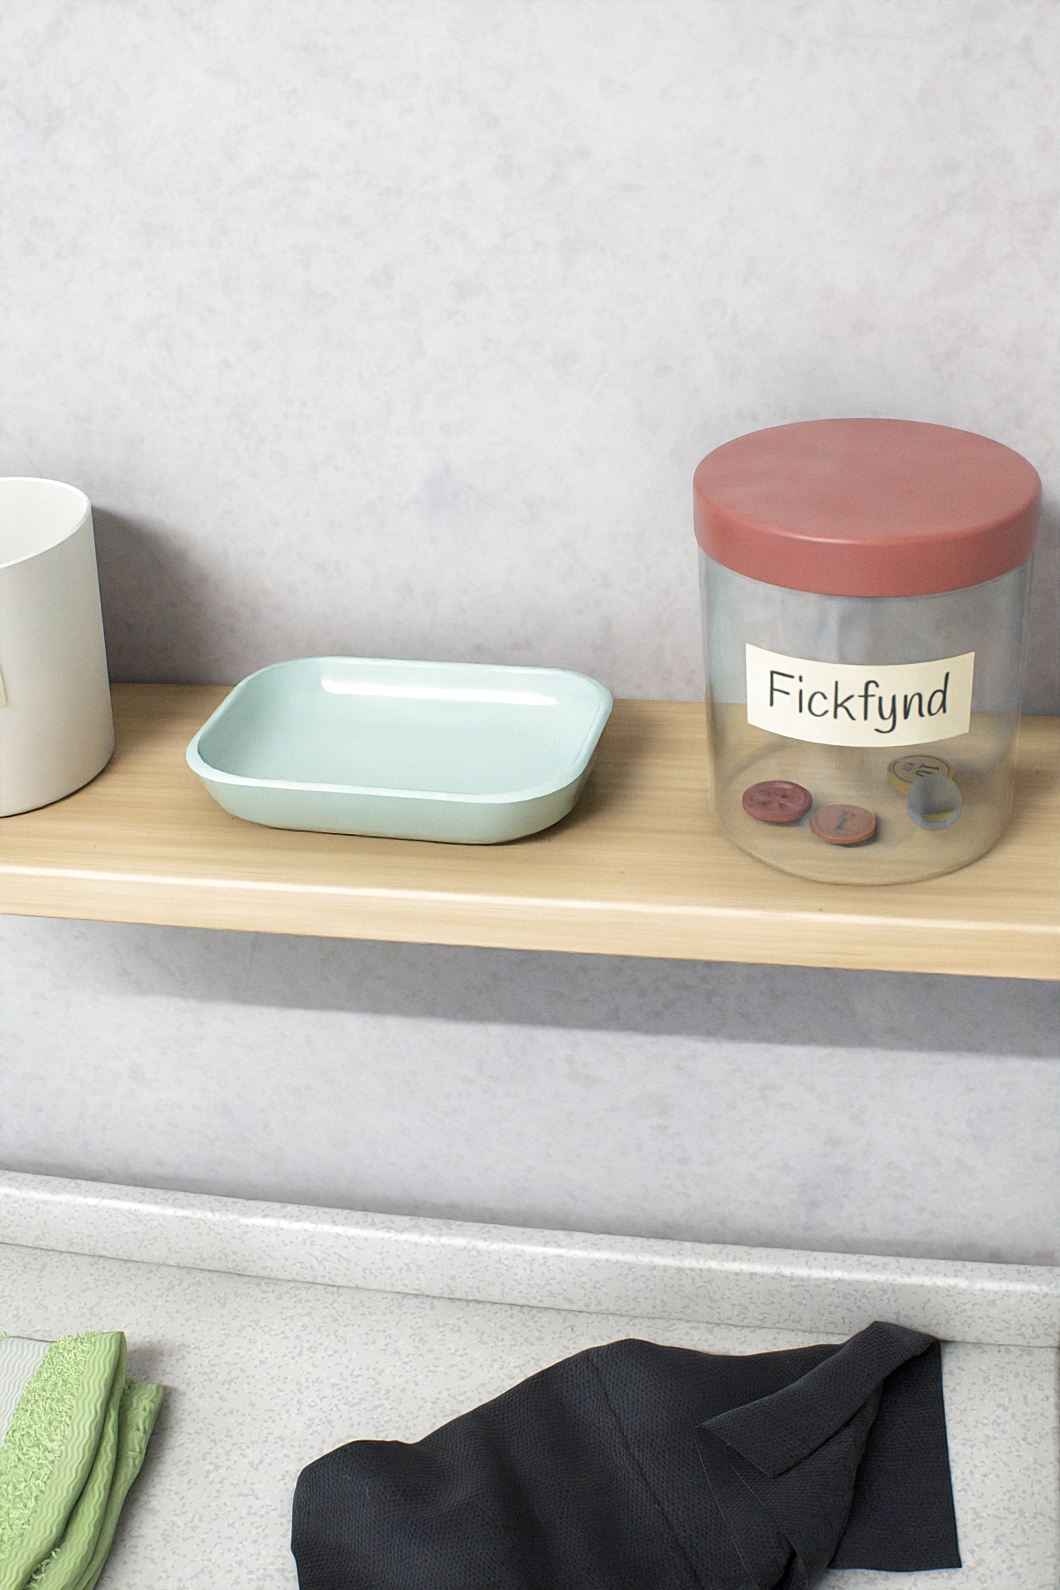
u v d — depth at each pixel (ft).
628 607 1.982
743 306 1.787
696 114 1.697
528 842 1.787
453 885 1.730
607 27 1.670
